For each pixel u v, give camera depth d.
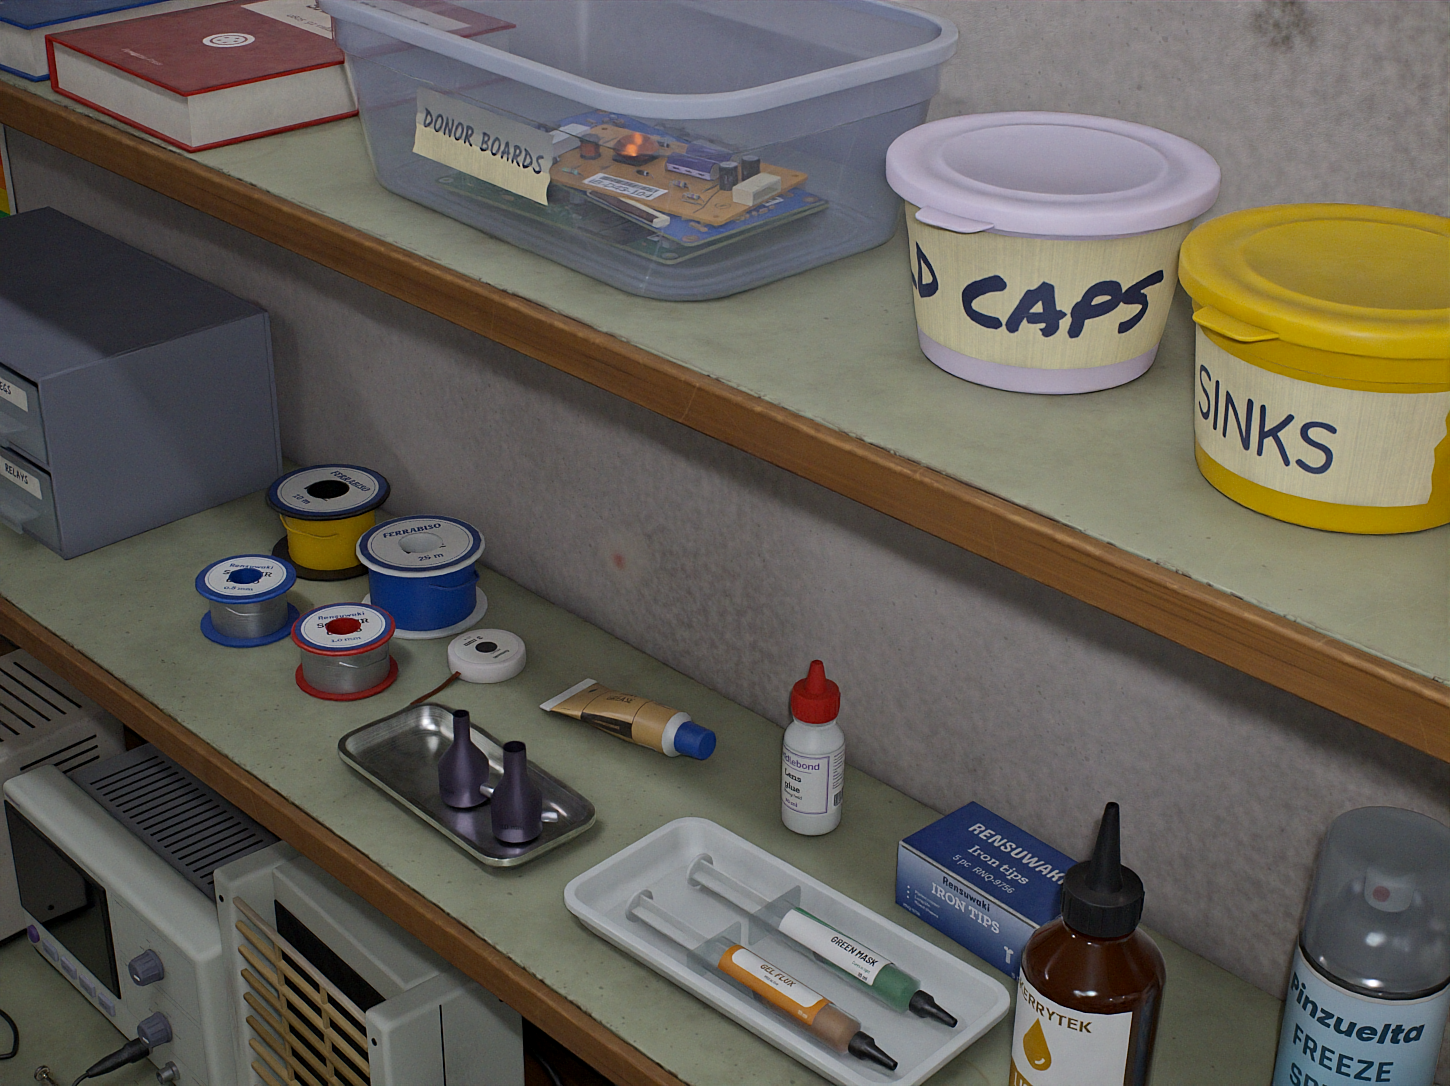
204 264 1.421
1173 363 0.783
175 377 1.299
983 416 0.741
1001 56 0.901
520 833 1.038
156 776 1.535
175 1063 1.432
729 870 1.023
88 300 1.342
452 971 1.234
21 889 1.543
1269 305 0.639
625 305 0.825
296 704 1.153
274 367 1.400
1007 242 0.725
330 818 1.062
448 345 1.253
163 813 1.495
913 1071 0.882
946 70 0.924
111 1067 1.437
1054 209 0.712
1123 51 0.857
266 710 1.148
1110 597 0.658
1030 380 0.753
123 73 1.008
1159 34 0.843
